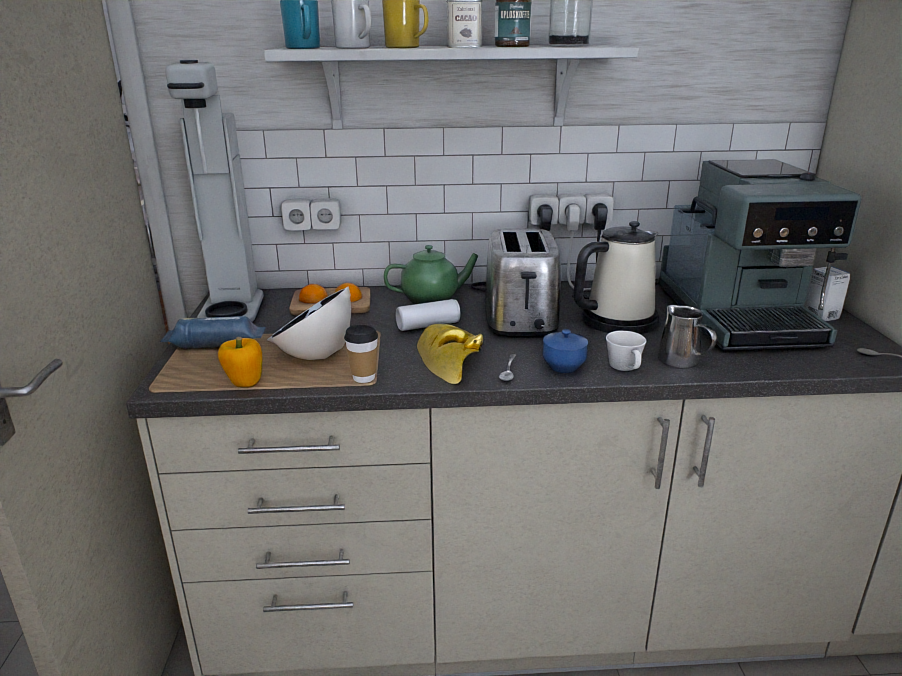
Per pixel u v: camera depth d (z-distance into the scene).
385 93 1.703
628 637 1.702
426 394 1.352
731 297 1.597
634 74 1.719
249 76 1.669
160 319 1.885
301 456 1.429
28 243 1.250
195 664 1.655
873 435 1.492
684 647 1.728
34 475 1.247
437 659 1.695
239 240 1.671
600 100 1.740
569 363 1.393
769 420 1.460
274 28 1.629
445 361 1.412
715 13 1.672
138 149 1.713
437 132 1.742
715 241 1.538
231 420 1.385
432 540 1.567
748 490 1.535
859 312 1.682
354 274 1.885
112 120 1.618
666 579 1.630
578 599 1.640
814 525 1.588
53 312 1.329
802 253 1.460
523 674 1.822
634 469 1.493
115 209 1.620
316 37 1.503
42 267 1.294
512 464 1.469
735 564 1.623
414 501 1.494
